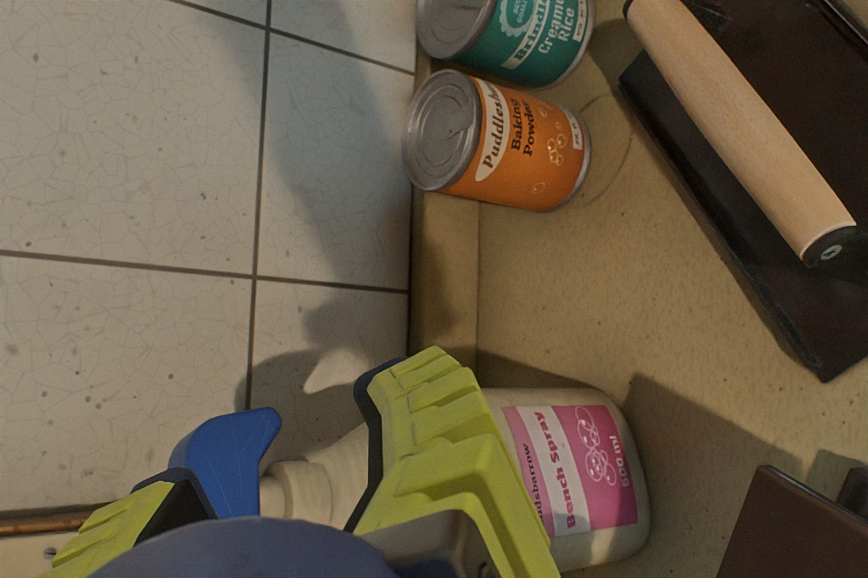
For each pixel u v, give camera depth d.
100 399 0.398
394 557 0.076
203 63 0.449
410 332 0.522
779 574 0.250
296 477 0.311
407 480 0.096
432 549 0.074
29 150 0.387
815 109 0.365
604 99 0.473
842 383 0.346
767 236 0.378
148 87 0.427
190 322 0.431
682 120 0.423
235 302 0.448
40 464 0.378
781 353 0.370
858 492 0.319
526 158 0.446
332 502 0.319
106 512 0.142
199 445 0.295
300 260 0.477
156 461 0.413
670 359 0.418
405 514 0.087
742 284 0.389
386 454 0.112
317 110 0.494
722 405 0.391
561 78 0.498
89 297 0.399
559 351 0.482
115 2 0.420
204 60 0.449
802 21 0.374
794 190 0.304
